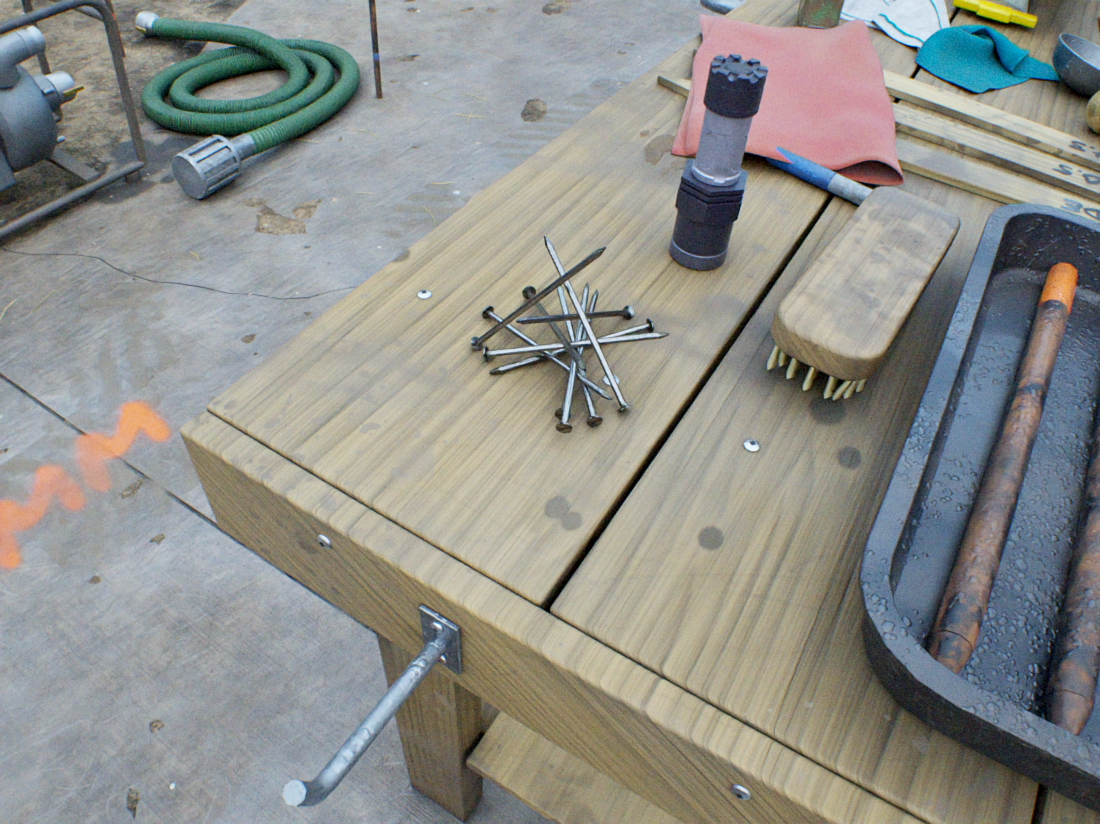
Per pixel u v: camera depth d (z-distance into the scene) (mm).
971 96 756
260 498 399
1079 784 284
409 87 2422
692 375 455
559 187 582
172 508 1318
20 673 1100
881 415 443
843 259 466
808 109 678
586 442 415
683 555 372
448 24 2786
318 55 2418
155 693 1100
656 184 594
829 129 651
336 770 329
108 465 1369
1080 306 521
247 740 1067
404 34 2704
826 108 681
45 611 1170
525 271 510
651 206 573
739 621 350
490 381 441
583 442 415
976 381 461
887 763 309
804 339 418
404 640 414
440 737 823
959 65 802
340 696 1121
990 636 345
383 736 1087
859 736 316
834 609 357
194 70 2312
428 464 399
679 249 519
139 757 1037
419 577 356
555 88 2475
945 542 380
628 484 403
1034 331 476
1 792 985
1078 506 400
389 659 751
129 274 1729
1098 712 322
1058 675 319
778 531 384
